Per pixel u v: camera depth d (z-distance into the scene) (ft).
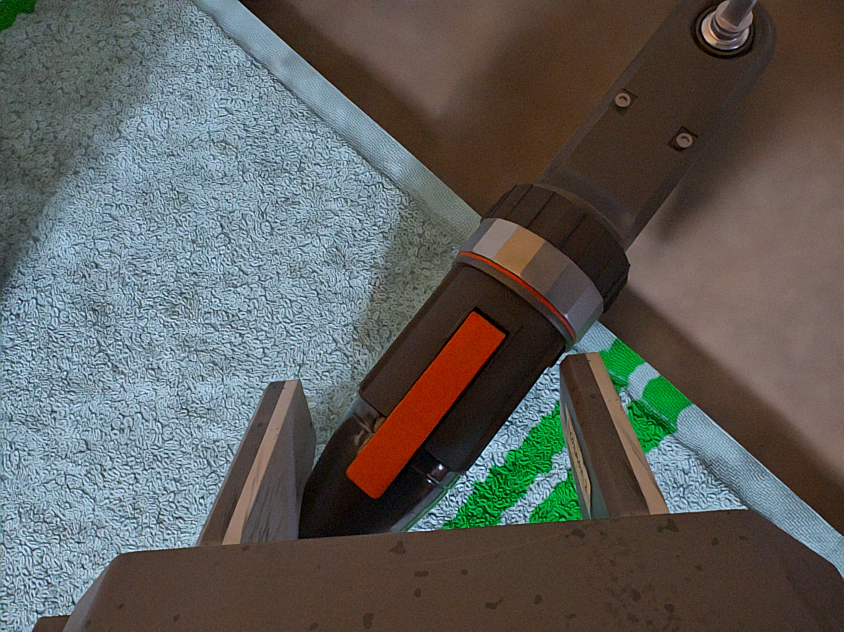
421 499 0.467
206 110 0.645
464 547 0.290
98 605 0.290
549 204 0.481
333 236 0.610
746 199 0.613
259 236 0.614
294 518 0.460
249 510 0.377
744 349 0.584
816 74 0.636
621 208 0.509
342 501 0.461
